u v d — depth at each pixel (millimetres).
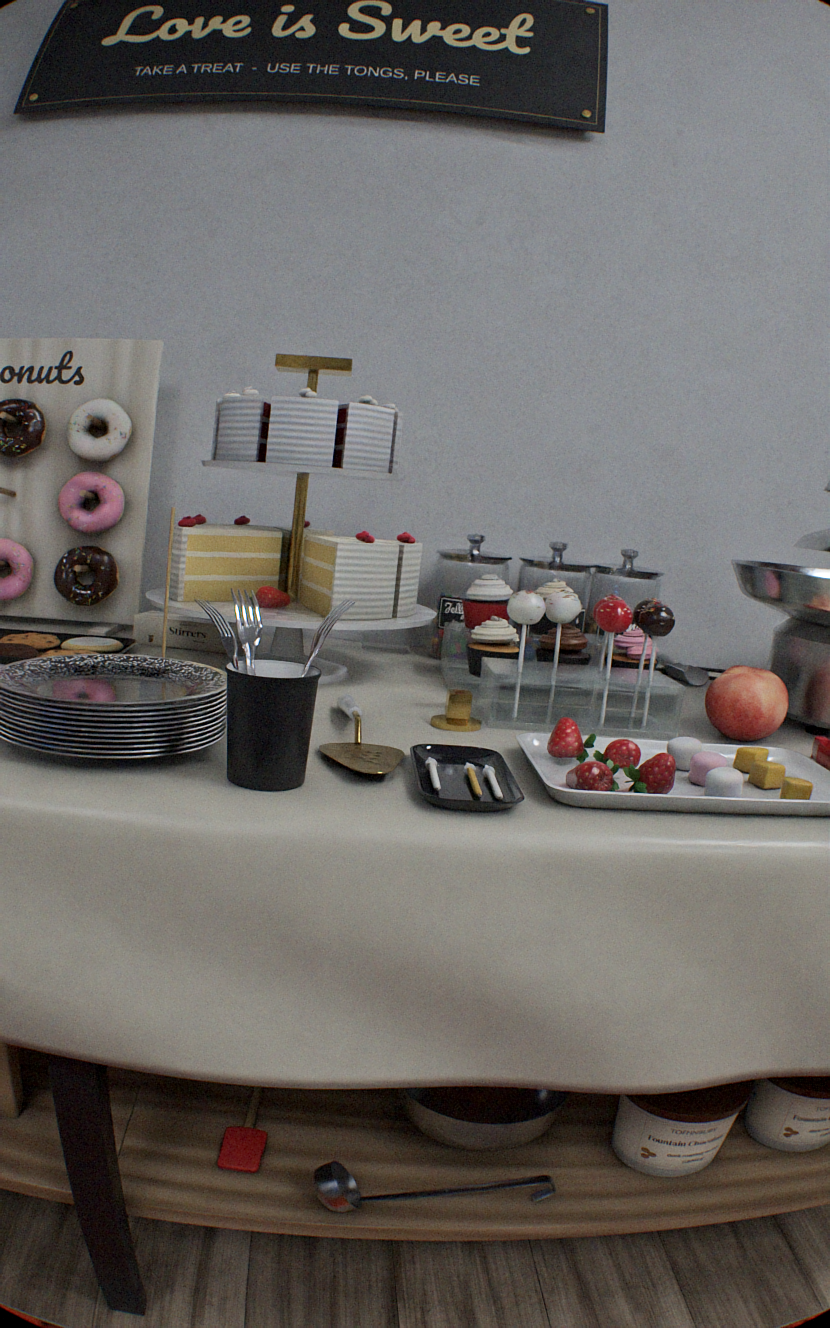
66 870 621
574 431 1333
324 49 1163
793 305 1305
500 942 636
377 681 1091
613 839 645
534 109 1200
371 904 629
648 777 701
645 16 1187
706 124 1237
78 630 1255
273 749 655
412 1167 937
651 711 1055
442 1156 962
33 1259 867
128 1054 638
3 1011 628
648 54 1206
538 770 718
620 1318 871
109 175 1216
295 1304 888
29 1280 814
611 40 1199
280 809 637
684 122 1236
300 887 626
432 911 632
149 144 1209
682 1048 664
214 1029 640
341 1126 1006
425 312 1288
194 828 621
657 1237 1051
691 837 652
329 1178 834
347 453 968
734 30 1194
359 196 1246
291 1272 954
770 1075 687
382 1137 991
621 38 1198
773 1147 969
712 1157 938
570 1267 992
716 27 1192
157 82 1159
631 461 1346
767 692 903
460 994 644
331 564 965
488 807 653
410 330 1292
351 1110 1041
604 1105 1080
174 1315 823
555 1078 668
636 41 1200
